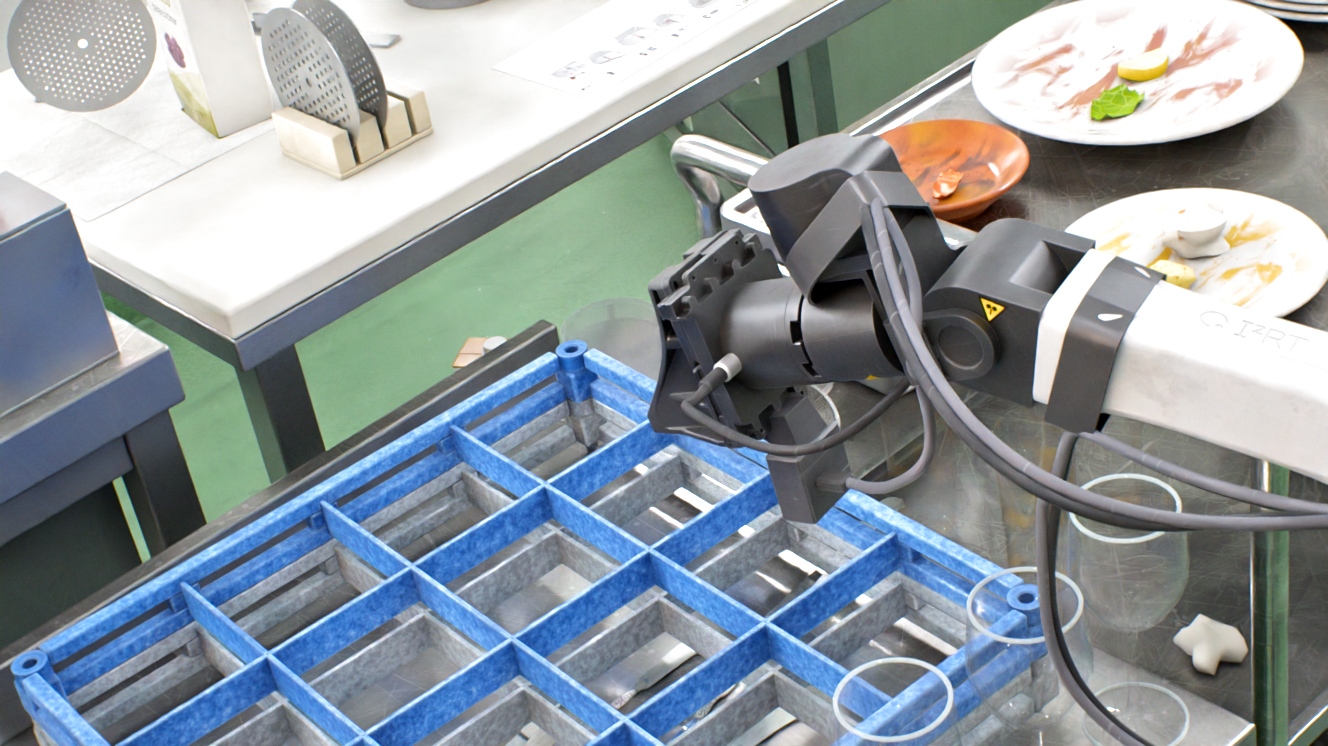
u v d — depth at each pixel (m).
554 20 2.019
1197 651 1.694
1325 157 1.680
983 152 1.731
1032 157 1.750
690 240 3.464
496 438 1.683
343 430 3.159
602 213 3.582
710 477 1.625
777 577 1.580
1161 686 1.426
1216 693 1.685
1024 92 1.800
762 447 1.075
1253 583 1.469
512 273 3.463
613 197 3.622
